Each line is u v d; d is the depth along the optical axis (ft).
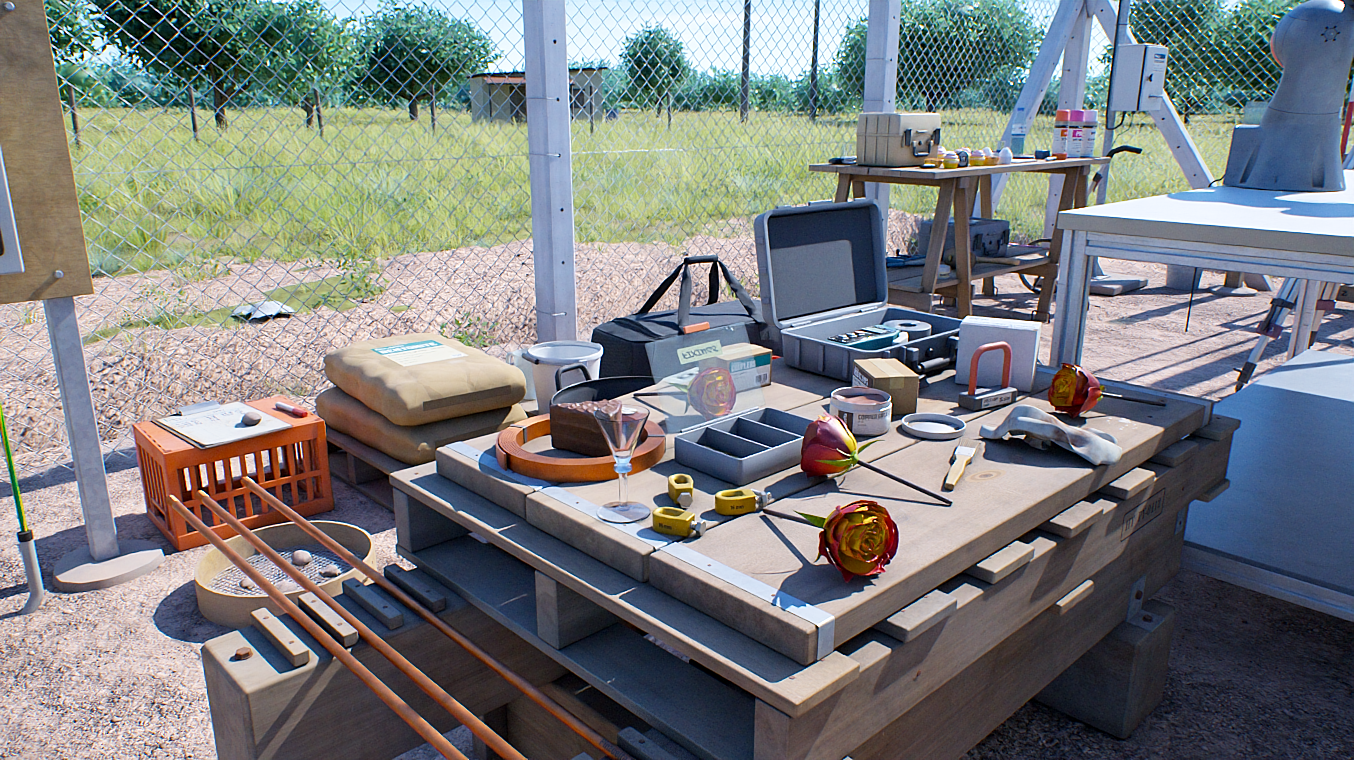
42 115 6.306
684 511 3.717
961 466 4.289
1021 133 16.217
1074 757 5.197
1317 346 14.047
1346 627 6.497
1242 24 133.964
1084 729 5.430
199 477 8.418
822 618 3.084
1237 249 5.489
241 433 7.707
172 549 7.584
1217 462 5.408
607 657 3.767
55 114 6.354
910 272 14.146
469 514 4.179
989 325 5.522
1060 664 4.799
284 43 99.839
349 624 4.008
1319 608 5.549
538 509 3.990
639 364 9.892
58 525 8.008
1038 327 5.477
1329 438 7.862
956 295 13.858
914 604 3.437
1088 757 5.198
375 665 4.030
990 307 16.679
